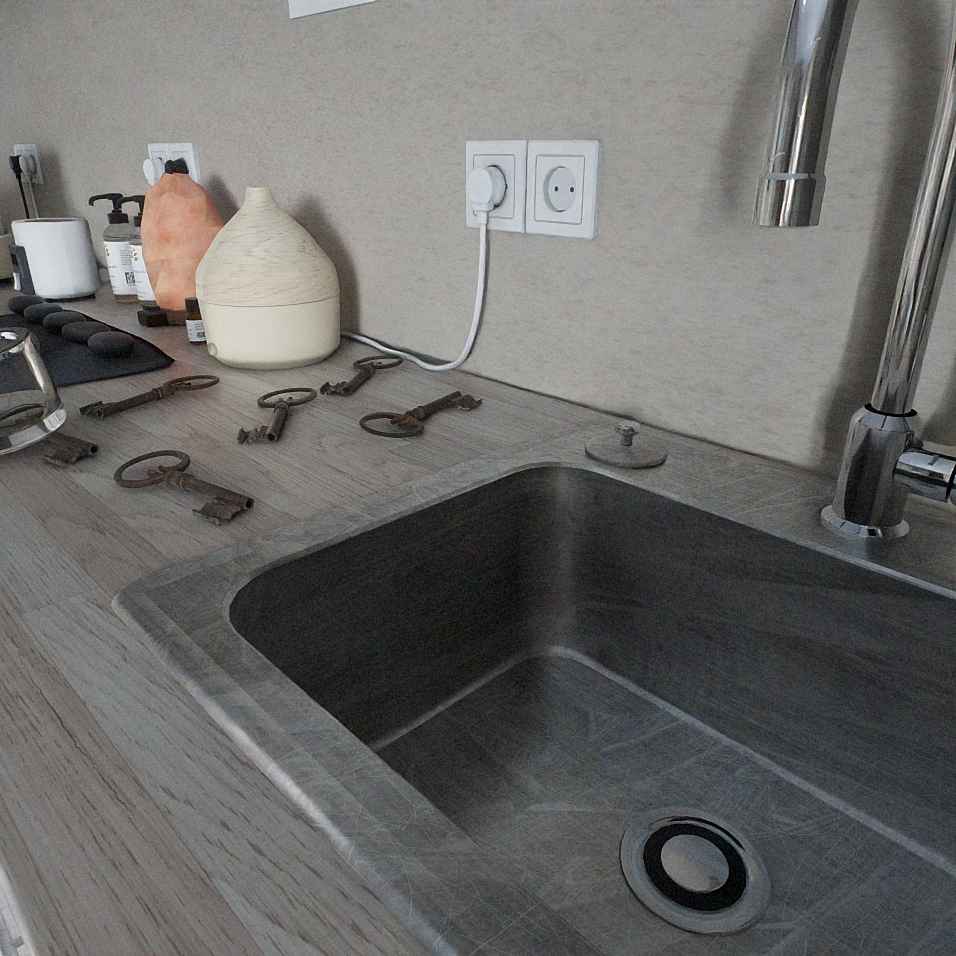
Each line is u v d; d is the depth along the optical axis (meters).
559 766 0.536
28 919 0.248
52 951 0.238
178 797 0.294
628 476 0.580
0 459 0.614
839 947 0.415
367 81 0.858
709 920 0.428
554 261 0.736
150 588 0.429
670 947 0.414
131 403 0.724
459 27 0.740
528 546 0.624
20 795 0.295
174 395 0.775
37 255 1.203
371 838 0.272
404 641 0.551
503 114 0.731
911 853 0.471
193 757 0.314
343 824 0.278
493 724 0.575
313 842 0.275
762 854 0.468
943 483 0.446
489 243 0.791
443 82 0.775
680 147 0.610
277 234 0.831
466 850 0.270
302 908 0.252
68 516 0.519
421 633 0.562
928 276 0.428
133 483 0.552
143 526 0.506
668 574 0.567
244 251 0.819
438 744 0.555
